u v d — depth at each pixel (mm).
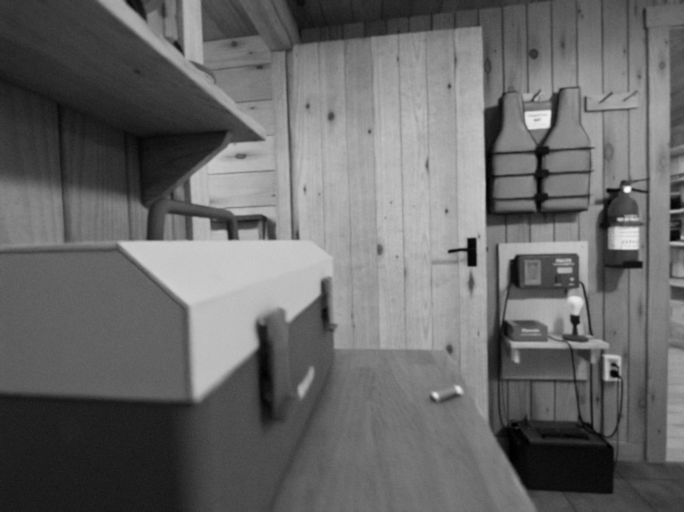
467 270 1477
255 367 217
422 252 1495
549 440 1414
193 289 161
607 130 1525
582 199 1467
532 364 1595
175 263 170
